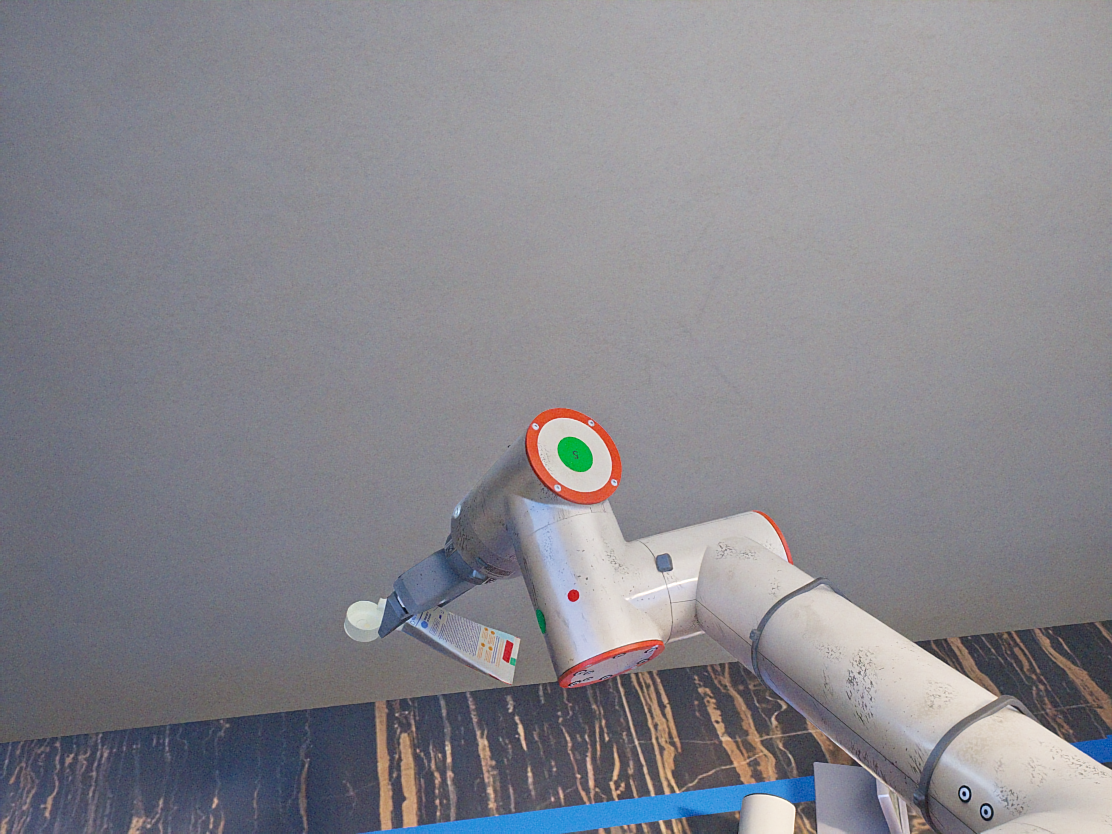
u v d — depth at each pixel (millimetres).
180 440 1179
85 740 1262
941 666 617
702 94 1078
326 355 1157
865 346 1280
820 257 1204
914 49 1093
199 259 1074
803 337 1257
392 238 1099
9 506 1184
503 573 870
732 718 1322
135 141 1002
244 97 999
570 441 807
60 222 1030
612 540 786
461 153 1065
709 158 1116
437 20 994
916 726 580
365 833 1171
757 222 1166
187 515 1233
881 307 1255
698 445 1314
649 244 1156
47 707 1347
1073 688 1382
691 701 1343
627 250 1155
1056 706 1356
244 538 1264
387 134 1042
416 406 1211
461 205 1094
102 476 1186
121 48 958
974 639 1450
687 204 1139
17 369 1101
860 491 1403
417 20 991
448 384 1203
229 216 1056
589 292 1174
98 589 1265
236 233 1067
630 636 748
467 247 1120
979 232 1224
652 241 1155
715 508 1373
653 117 1081
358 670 1410
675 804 1216
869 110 1120
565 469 791
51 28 939
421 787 1223
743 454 1334
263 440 1198
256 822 1178
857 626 662
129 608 1288
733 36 1052
